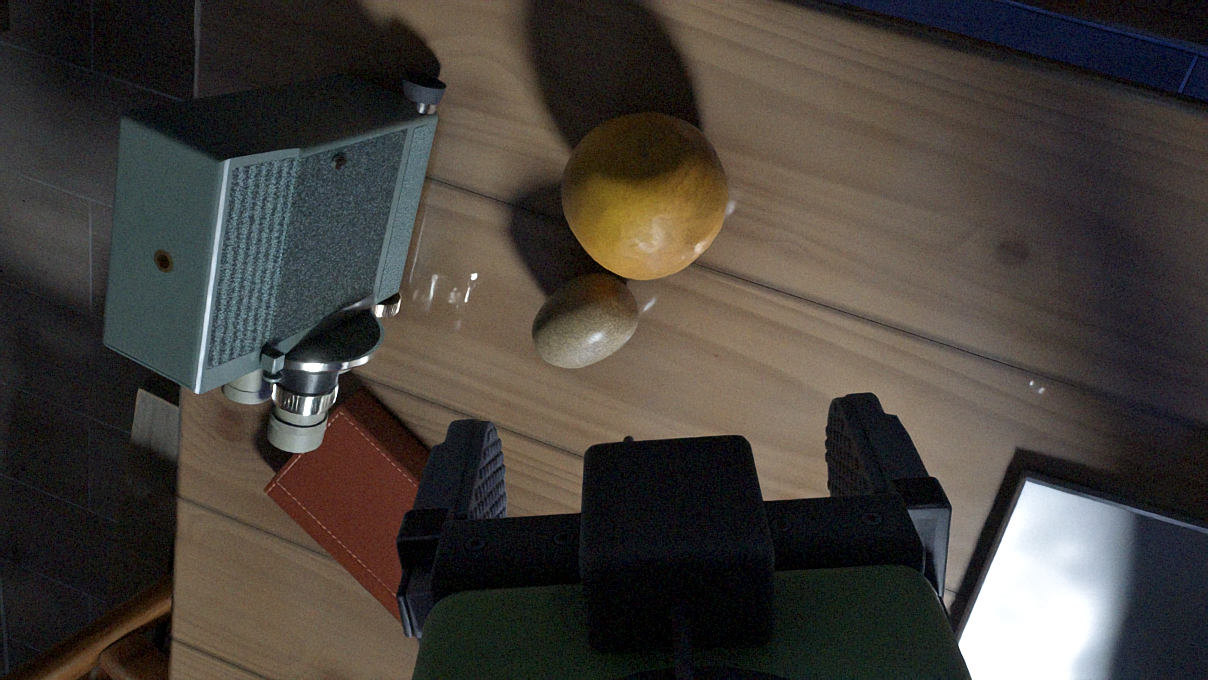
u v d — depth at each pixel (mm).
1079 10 689
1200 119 390
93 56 1428
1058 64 403
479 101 470
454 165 486
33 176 1539
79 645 1052
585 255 484
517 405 527
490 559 196
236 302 391
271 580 627
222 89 507
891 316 452
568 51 450
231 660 666
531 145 471
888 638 168
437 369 533
